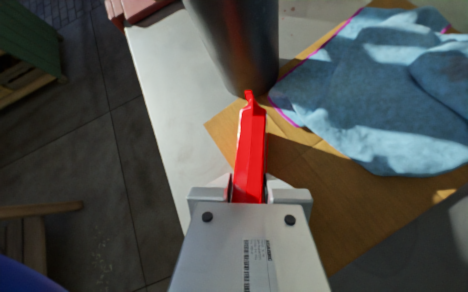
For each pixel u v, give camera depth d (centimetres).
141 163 125.1
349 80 19.3
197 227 9.2
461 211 16.1
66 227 124.9
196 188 12.3
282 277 7.0
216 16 12.4
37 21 157.1
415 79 17.7
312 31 23.9
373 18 21.2
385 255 16.5
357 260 16.8
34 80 155.6
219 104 24.0
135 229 114.0
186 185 22.2
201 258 7.8
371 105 17.9
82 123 146.1
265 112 15.1
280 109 21.2
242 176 14.1
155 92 26.8
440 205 16.5
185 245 8.3
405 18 19.2
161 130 24.9
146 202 117.0
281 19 25.4
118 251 112.7
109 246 114.8
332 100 18.0
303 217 9.4
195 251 8.1
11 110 169.1
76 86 158.6
